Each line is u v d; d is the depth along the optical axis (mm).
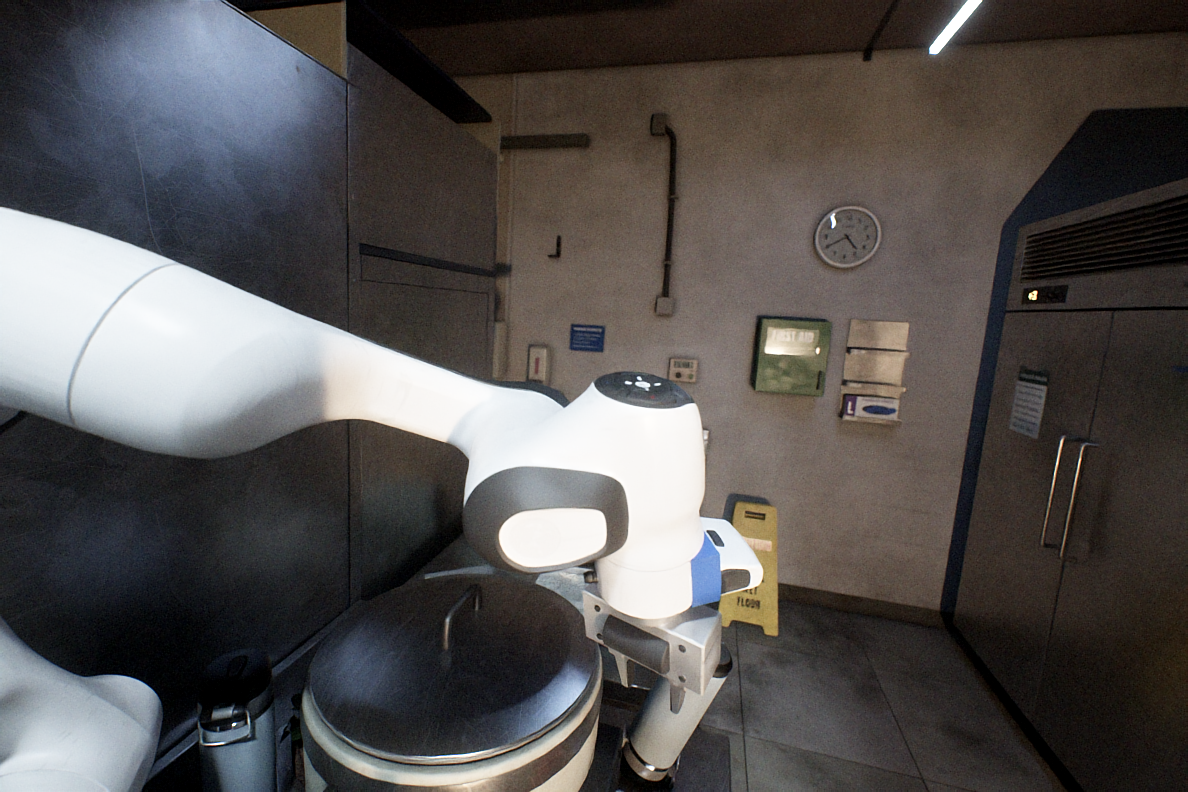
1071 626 1731
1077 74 2301
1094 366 1736
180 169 641
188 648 708
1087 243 1829
